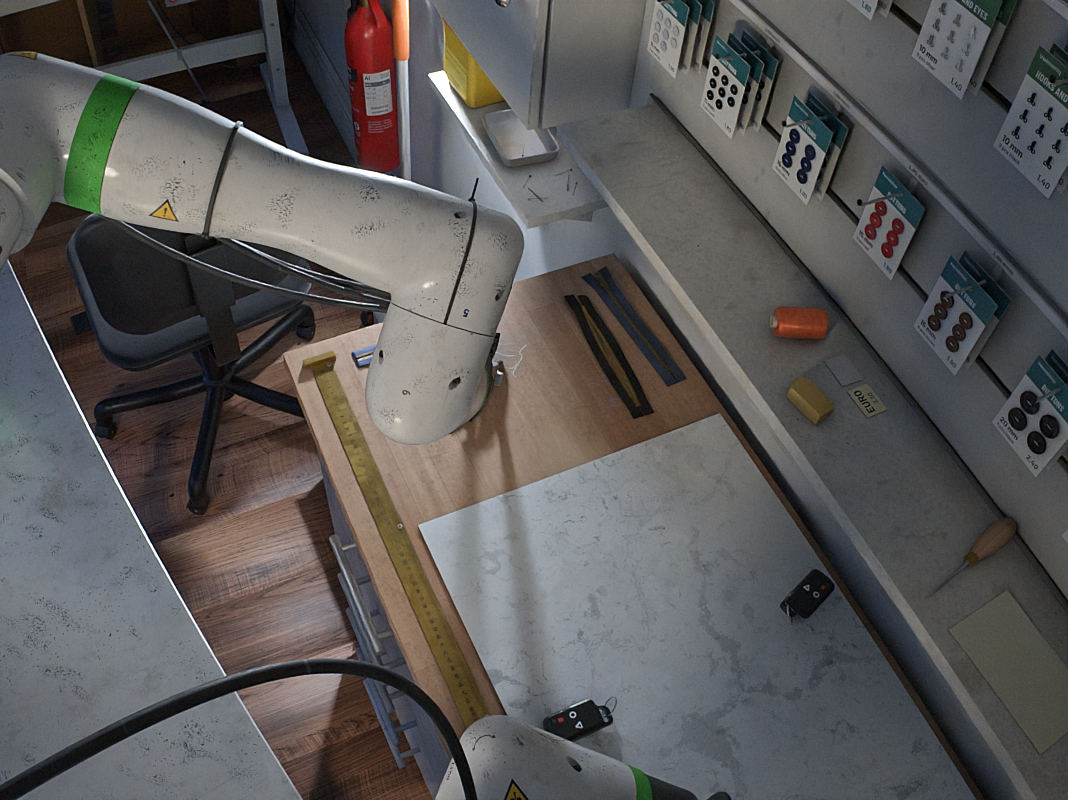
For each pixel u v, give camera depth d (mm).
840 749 985
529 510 1147
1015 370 765
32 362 1203
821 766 973
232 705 953
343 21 2567
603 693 1015
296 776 1788
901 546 812
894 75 787
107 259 1480
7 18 2769
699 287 985
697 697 1016
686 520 1150
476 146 1480
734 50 937
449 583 1084
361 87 2182
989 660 747
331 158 2879
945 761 977
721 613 1078
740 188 1067
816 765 973
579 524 1139
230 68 3150
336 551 1189
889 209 829
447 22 1377
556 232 1653
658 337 1325
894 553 808
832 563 1162
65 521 1067
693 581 1101
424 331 870
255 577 2041
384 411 884
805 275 1007
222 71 3138
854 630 1071
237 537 2096
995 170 717
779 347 942
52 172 758
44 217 2676
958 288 758
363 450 1186
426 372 874
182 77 3112
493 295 882
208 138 798
